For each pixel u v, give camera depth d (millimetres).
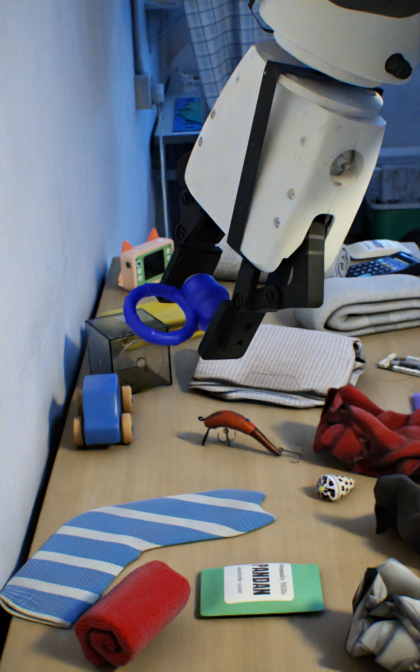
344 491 1024
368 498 1024
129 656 781
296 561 931
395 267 1625
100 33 1883
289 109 546
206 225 643
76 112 1532
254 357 1275
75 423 1144
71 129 1474
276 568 893
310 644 820
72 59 1507
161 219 3447
